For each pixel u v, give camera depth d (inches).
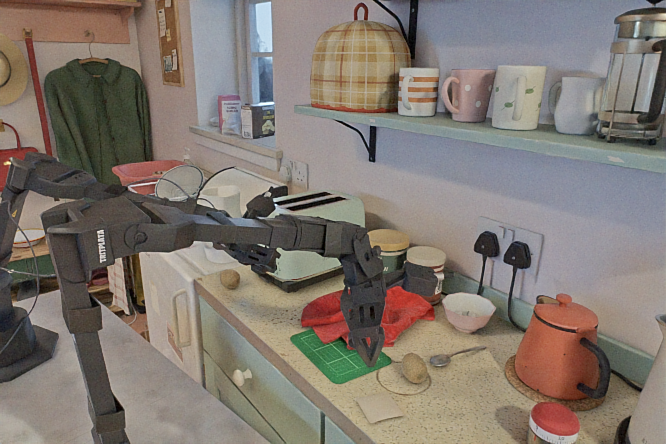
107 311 46.30
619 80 26.42
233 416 32.87
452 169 43.85
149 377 36.80
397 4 45.48
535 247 38.16
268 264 37.27
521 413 30.47
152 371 37.51
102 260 17.08
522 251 38.22
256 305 43.51
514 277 39.59
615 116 26.96
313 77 45.71
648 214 31.57
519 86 30.13
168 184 74.78
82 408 33.49
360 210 48.80
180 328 55.45
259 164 71.95
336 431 31.29
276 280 46.52
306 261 45.53
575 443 26.42
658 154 24.34
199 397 34.68
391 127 38.23
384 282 26.85
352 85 41.72
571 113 29.98
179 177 75.11
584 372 30.78
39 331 42.17
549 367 31.17
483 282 43.40
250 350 40.31
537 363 31.71
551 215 37.00
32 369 37.61
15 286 105.71
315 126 59.77
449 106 35.87
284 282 45.34
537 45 35.43
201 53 86.35
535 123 32.25
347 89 42.19
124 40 106.77
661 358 24.79
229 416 32.87
